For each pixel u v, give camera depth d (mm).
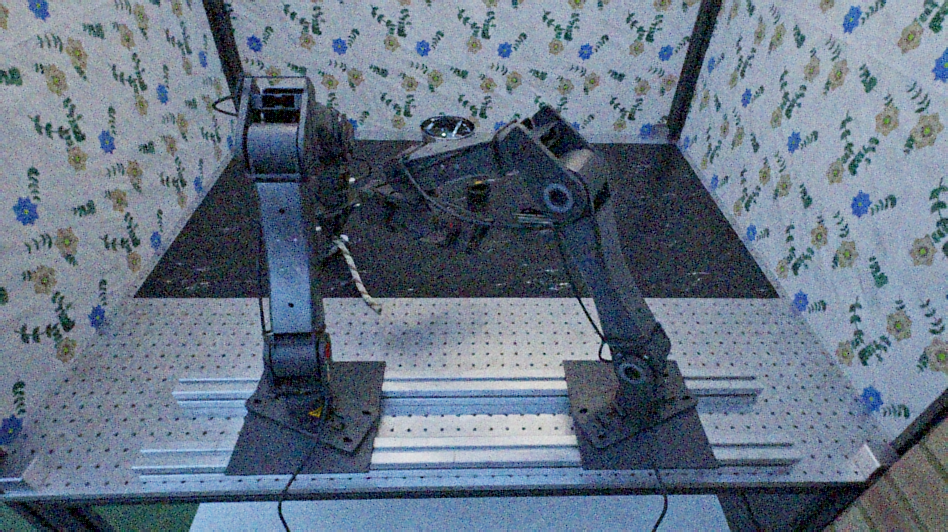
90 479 714
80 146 882
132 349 889
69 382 834
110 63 957
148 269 1047
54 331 827
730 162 1275
